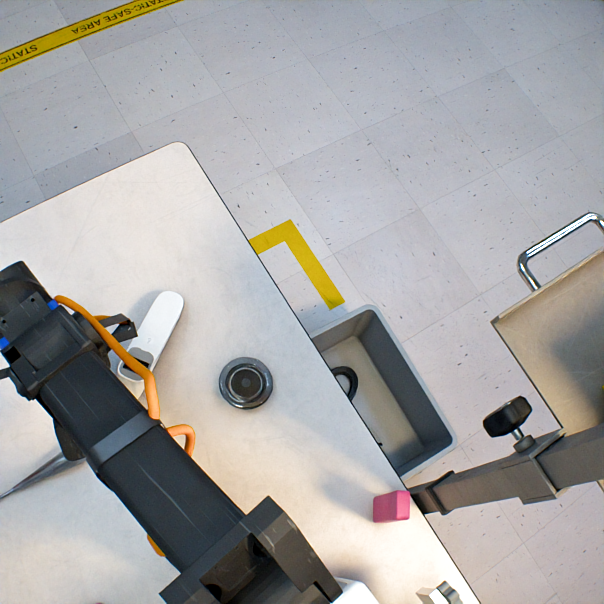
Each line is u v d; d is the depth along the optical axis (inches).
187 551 14.73
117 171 36.22
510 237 76.33
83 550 29.18
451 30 86.84
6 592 27.94
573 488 66.74
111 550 29.38
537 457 20.61
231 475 31.44
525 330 22.32
